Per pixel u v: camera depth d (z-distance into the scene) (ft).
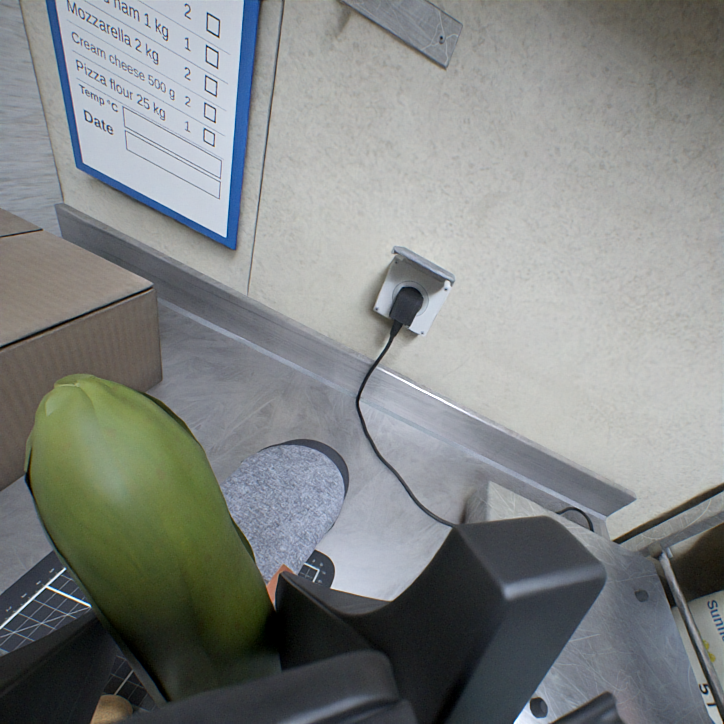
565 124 1.155
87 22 1.156
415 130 1.245
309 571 1.195
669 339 1.514
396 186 1.365
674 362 1.571
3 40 1.248
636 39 1.011
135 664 0.270
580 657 1.157
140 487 0.237
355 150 1.319
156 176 1.417
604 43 1.028
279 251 1.627
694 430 1.765
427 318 1.499
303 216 1.507
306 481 1.308
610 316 1.504
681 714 1.171
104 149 1.393
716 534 2.190
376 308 1.514
